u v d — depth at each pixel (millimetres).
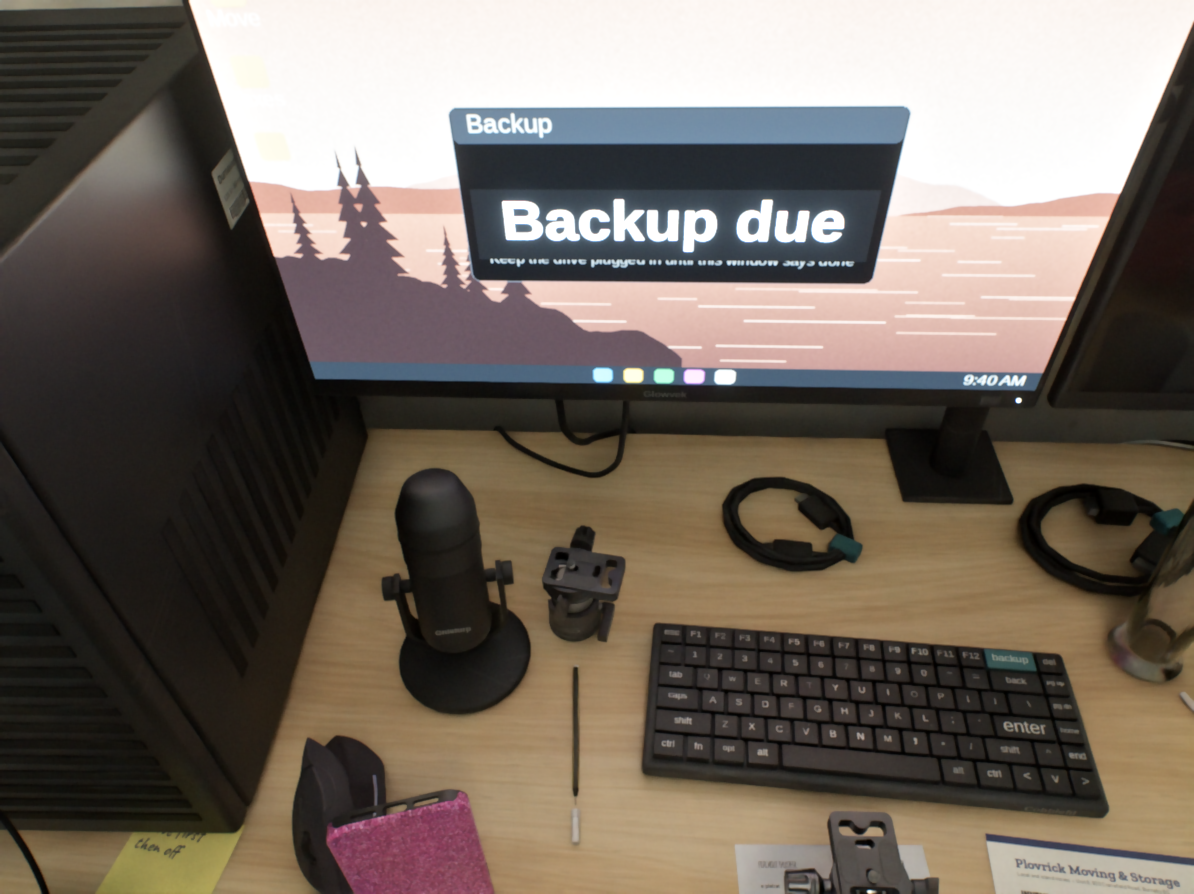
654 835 601
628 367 635
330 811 558
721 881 578
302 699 686
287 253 584
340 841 462
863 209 536
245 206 602
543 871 586
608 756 644
